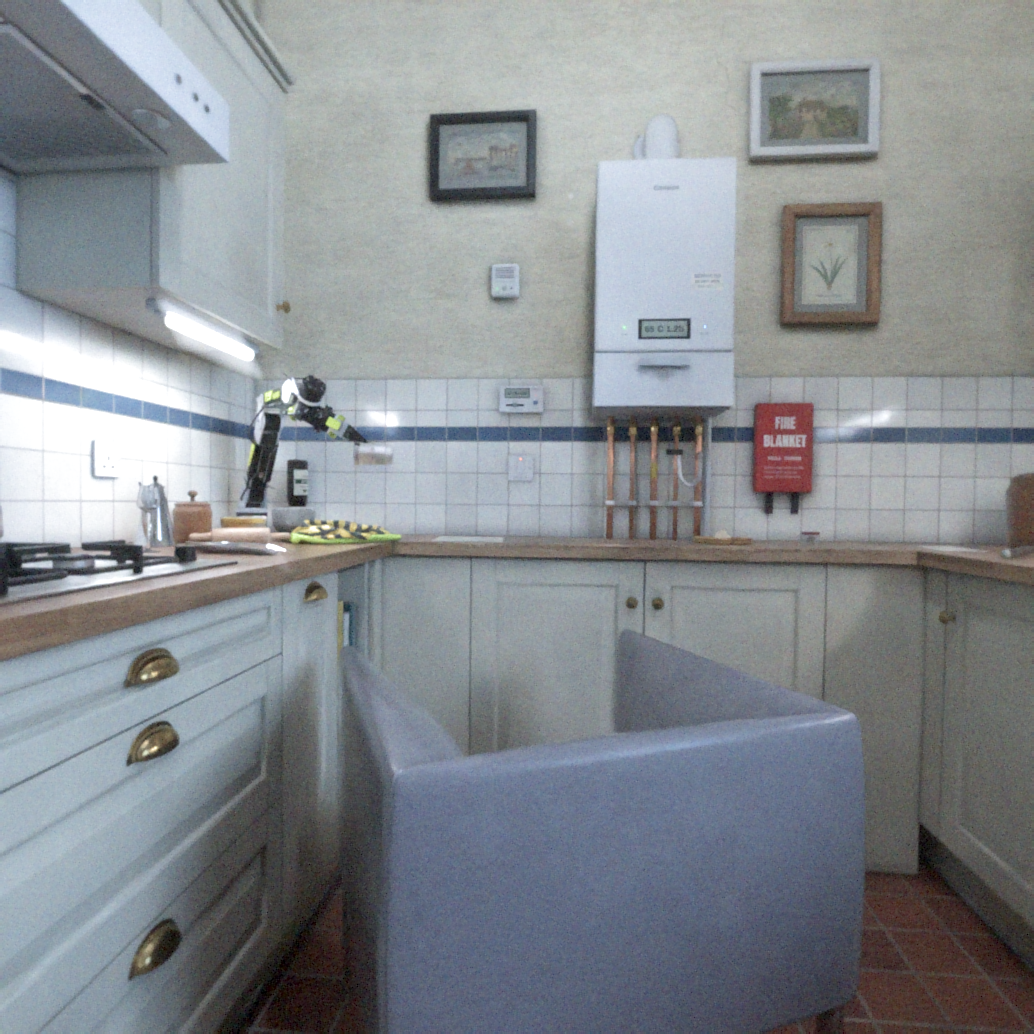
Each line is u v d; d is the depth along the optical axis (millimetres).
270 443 1974
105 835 815
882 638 1816
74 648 761
